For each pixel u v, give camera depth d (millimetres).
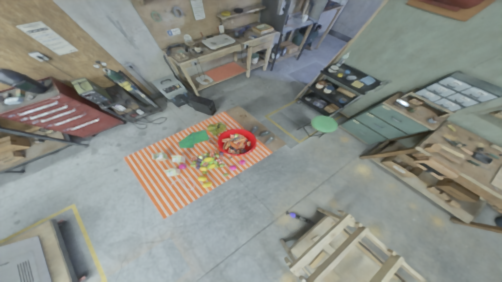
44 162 1995
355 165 2081
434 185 1814
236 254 1561
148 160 1257
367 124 1940
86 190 1835
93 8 1306
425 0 1134
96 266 1487
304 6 2421
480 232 1714
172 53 1882
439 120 1414
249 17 2196
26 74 1444
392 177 2009
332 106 2294
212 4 1777
